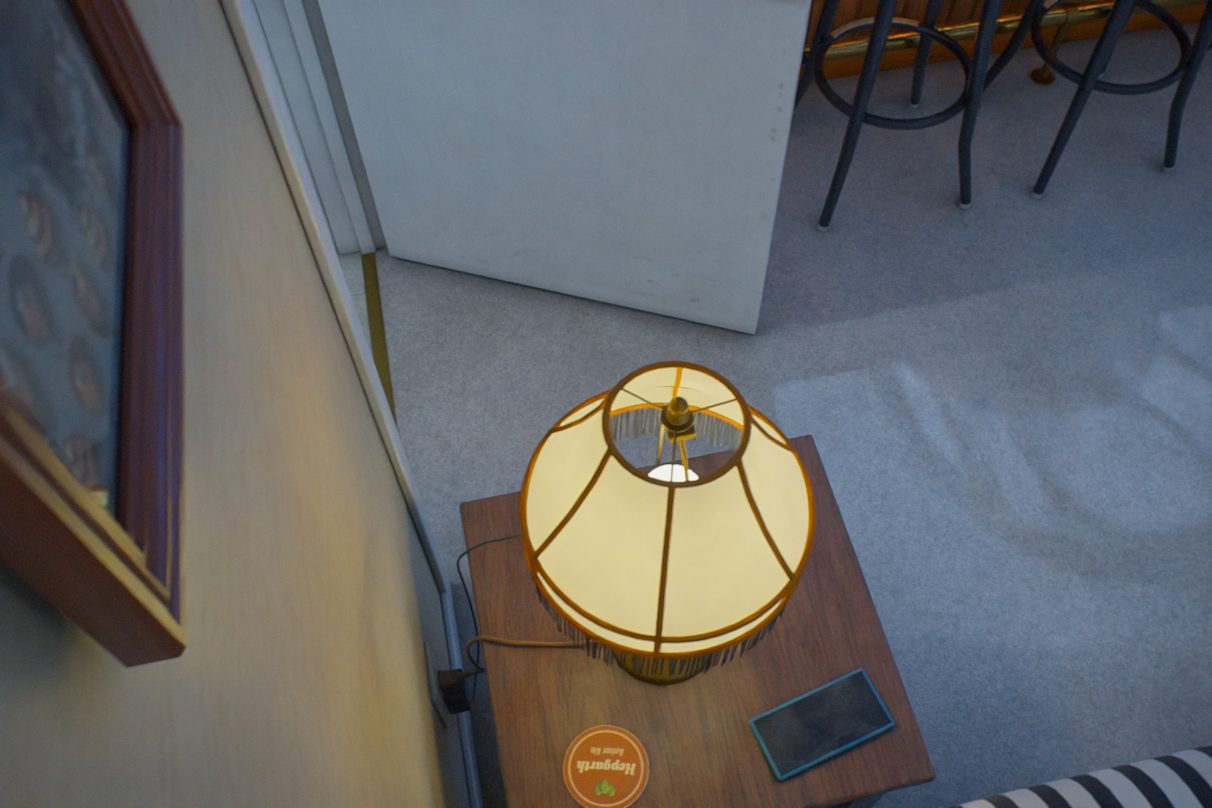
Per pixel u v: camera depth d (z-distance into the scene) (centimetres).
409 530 156.2
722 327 225.0
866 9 251.7
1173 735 180.0
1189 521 201.1
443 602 185.1
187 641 48.8
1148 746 179.1
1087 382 218.0
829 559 134.7
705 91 174.6
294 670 68.5
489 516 138.6
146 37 61.3
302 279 101.6
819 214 243.0
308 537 81.2
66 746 34.7
